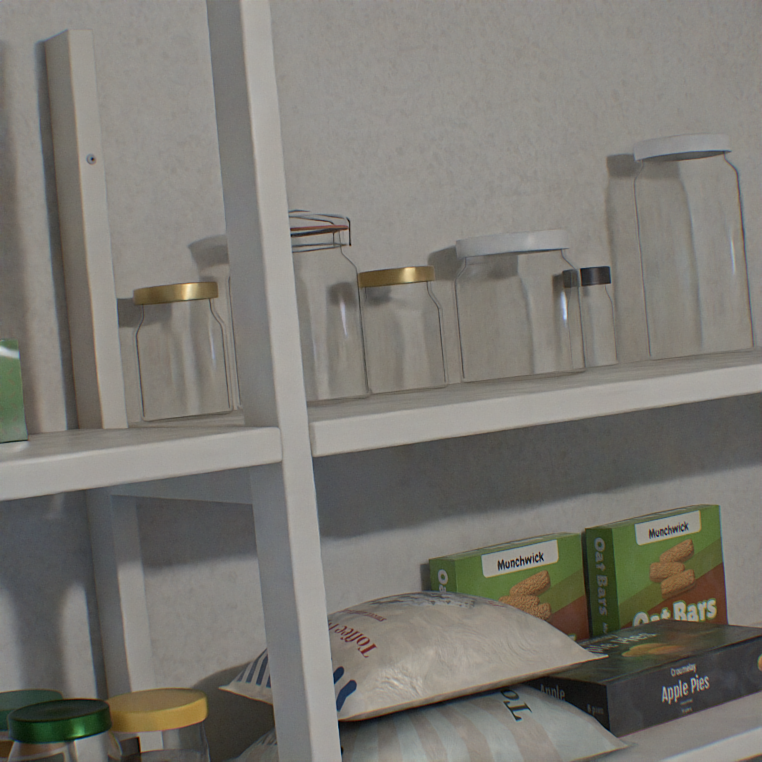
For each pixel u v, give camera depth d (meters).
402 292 1.472
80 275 1.263
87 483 0.970
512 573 1.467
